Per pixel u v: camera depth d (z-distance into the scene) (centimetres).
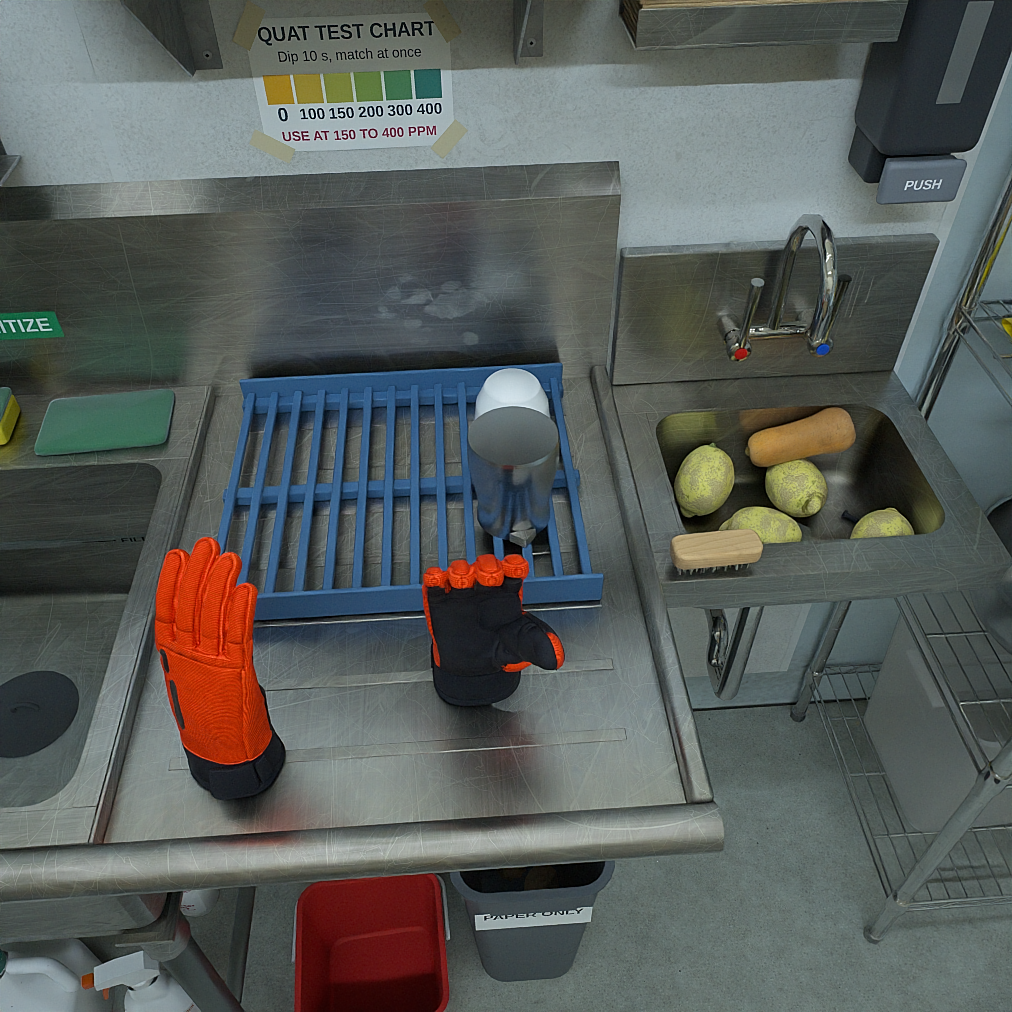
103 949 151.2
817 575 95.2
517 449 86.4
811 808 167.0
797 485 113.5
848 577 95.8
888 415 113.3
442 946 133.6
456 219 99.4
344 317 107.3
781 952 149.3
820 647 163.6
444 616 73.8
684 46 81.5
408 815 74.3
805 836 163.3
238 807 75.0
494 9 87.4
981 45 83.6
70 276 101.2
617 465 101.3
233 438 108.5
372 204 97.6
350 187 97.7
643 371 117.0
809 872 158.6
